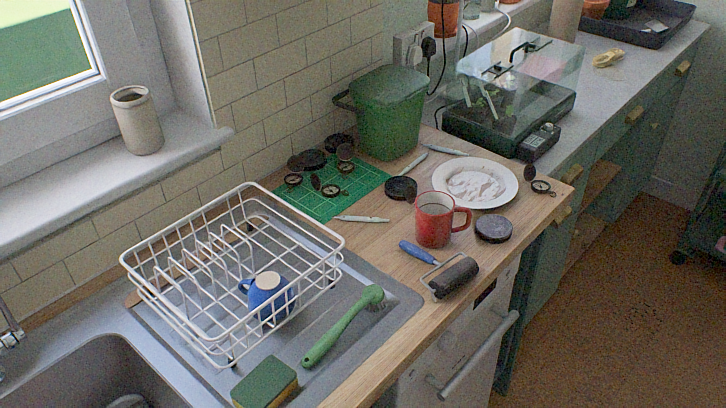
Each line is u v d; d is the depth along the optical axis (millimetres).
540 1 2126
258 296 997
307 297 1092
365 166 1409
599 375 1975
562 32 2009
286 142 1397
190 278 1098
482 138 1534
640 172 2418
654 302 2222
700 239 2282
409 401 1172
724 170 2101
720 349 2048
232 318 1055
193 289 1113
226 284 1122
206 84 1153
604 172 2238
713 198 2431
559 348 2064
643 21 2199
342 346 1002
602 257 2417
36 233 988
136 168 1113
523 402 1900
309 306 1074
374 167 1405
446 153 1451
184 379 949
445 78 1848
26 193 1058
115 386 1097
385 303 1064
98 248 1120
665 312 2182
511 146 1483
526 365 2011
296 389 938
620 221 2591
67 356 996
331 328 1001
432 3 1697
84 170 1111
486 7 1899
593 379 1963
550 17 2030
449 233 1170
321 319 1050
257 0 1155
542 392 1928
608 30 2071
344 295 1090
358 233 1223
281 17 1220
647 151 2342
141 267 1070
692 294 2250
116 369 1078
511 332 1690
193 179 1226
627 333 2110
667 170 2635
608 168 2258
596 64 1905
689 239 2244
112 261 1158
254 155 1333
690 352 2040
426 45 1600
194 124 1237
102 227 1107
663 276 2326
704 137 2450
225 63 1161
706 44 2269
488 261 1151
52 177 1095
